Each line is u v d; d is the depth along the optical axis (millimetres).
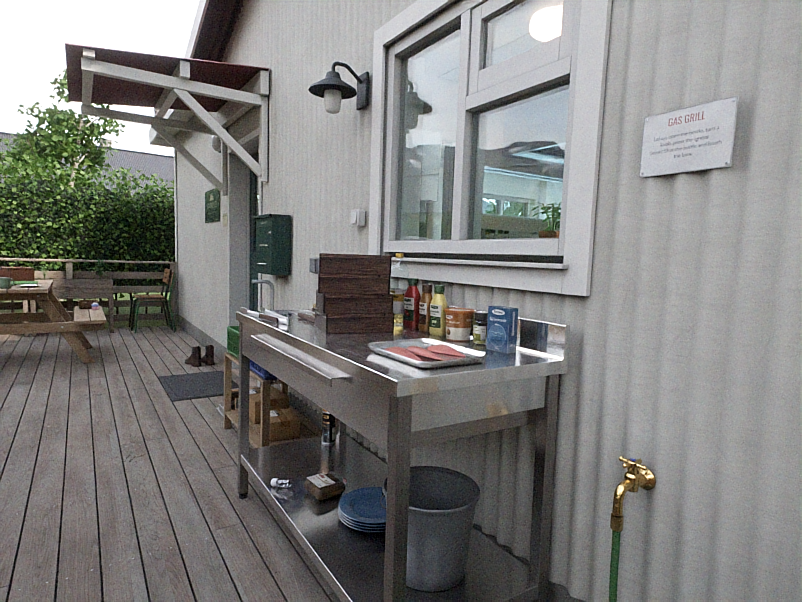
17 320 5356
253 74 3809
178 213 7243
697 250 1187
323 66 2908
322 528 1732
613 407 1370
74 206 7798
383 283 1784
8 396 3848
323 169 2953
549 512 1471
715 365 1158
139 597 1698
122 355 5373
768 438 1063
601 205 1385
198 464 2728
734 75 1107
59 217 7707
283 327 1868
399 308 2016
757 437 1093
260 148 3792
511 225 4330
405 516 1192
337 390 1432
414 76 2409
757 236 1074
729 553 1137
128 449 2905
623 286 1339
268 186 3844
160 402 3792
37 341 6001
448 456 1985
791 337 1029
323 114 2929
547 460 1446
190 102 3487
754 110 1079
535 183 7910
